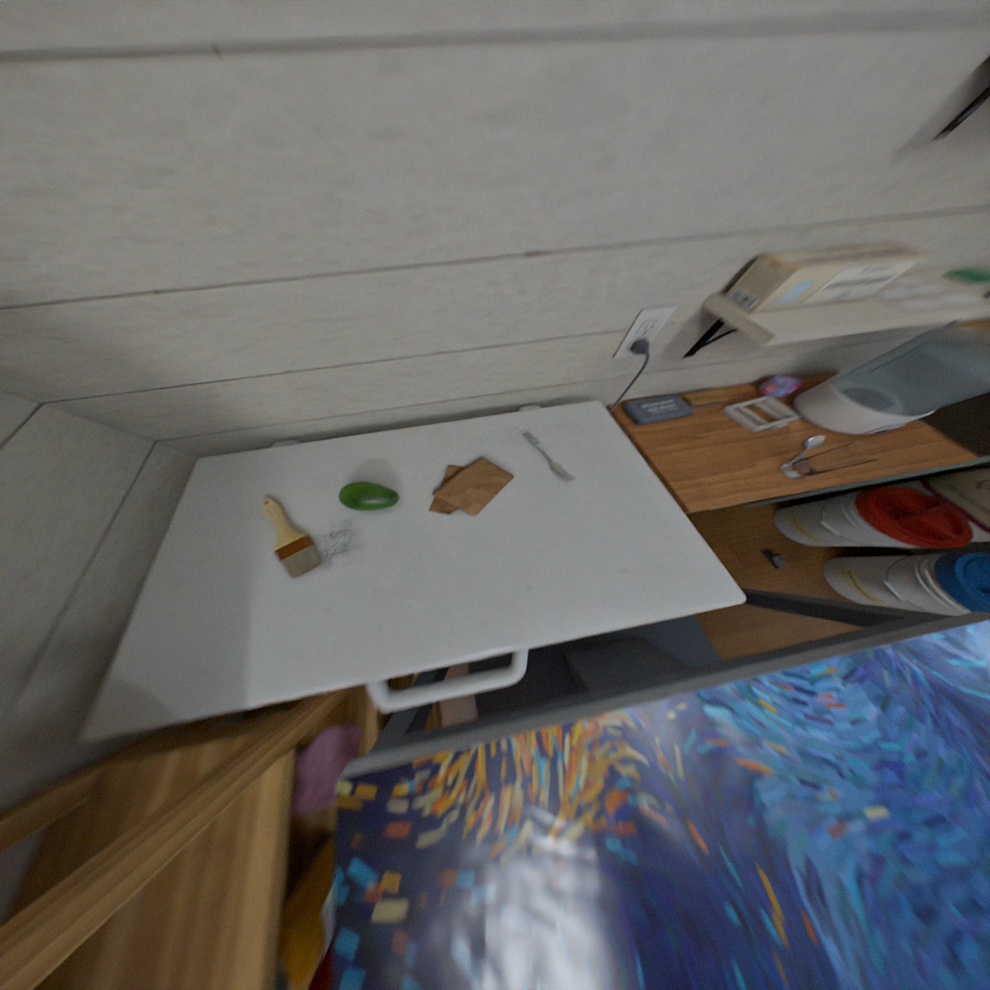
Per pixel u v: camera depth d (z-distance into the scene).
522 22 0.177
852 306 0.391
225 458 0.514
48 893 0.180
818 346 0.627
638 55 0.198
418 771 0.273
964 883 0.228
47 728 0.326
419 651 0.334
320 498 0.459
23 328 0.298
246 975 0.251
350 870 0.240
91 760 0.351
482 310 0.379
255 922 0.267
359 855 0.244
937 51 0.222
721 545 1.183
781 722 0.285
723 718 0.288
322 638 0.345
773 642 0.983
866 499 0.922
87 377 0.370
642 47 0.195
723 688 0.302
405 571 0.388
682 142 0.247
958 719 0.283
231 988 0.248
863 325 0.369
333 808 0.472
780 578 1.102
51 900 0.175
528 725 0.297
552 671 0.781
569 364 0.528
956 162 0.304
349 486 0.399
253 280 0.293
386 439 0.529
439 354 0.443
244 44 0.168
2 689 0.306
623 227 0.308
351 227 0.264
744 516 1.255
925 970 0.207
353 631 0.348
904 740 0.276
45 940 0.160
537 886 0.233
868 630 0.373
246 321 0.335
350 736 0.520
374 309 0.349
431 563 0.393
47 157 0.195
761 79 0.219
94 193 0.215
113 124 0.187
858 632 0.373
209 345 0.357
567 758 0.275
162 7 0.154
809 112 0.243
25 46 0.157
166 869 0.286
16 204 0.213
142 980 0.251
